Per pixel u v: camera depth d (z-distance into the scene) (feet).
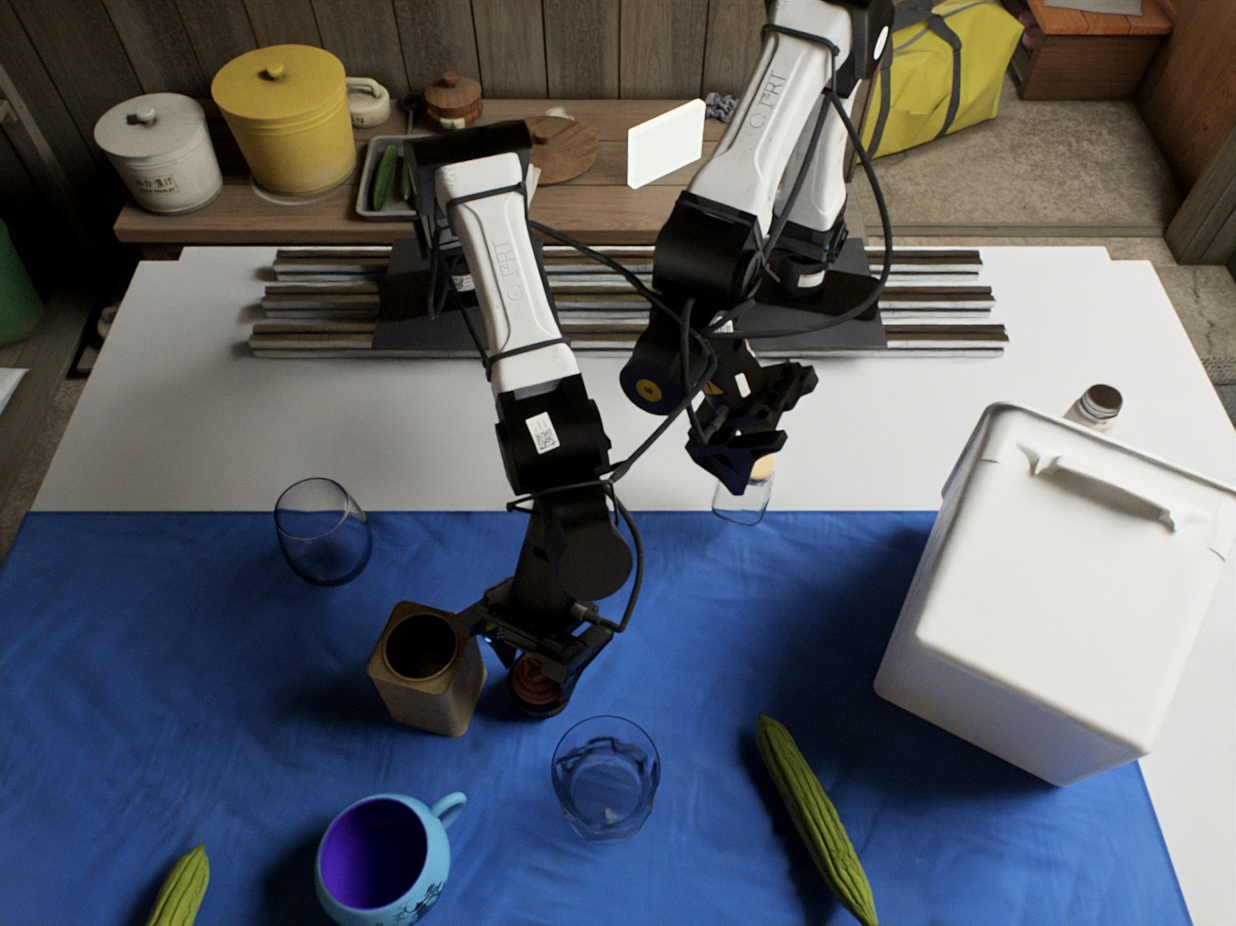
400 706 2.692
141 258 7.449
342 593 3.083
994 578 2.374
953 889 2.549
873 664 2.938
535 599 2.441
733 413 2.684
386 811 2.619
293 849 2.607
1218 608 3.060
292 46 6.118
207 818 2.656
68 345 7.284
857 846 2.615
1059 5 9.188
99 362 3.691
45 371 7.124
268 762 2.751
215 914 2.508
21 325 7.207
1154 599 2.307
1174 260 8.278
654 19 6.414
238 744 2.782
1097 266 4.034
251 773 2.732
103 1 6.323
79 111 7.015
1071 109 9.638
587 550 2.170
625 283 3.965
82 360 7.278
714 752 2.771
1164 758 2.766
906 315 3.829
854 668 2.930
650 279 3.959
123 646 2.969
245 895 2.536
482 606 2.452
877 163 9.095
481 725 2.819
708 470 2.869
